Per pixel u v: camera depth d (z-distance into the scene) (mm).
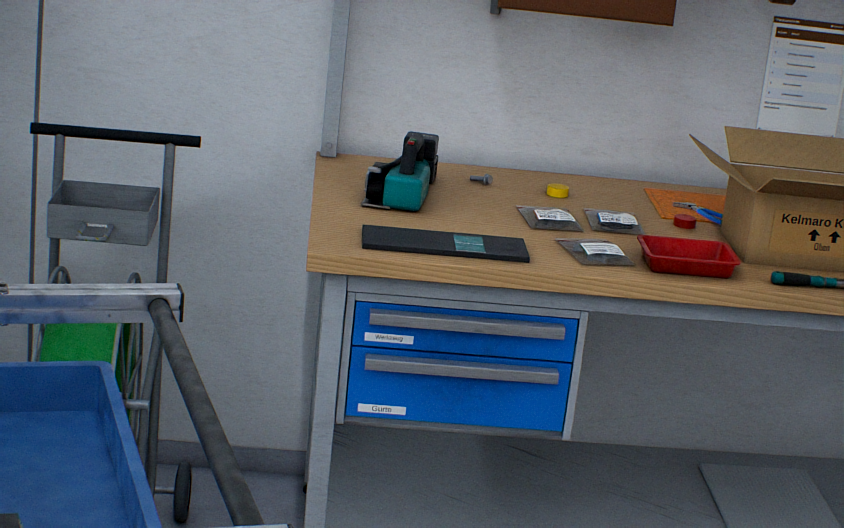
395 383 3283
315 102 3873
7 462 1844
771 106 3939
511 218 3510
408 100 3885
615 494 3857
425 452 3972
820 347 4164
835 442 4259
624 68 3889
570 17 3840
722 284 3225
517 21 3836
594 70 3887
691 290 3200
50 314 1976
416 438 4046
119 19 3777
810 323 3288
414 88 3876
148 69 3822
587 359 4135
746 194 3396
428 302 3230
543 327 3231
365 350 3256
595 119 3927
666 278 3222
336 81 3780
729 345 4146
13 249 3949
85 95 3833
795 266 3390
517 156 3947
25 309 1971
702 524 3748
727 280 3254
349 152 3919
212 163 3908
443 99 3889
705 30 3869
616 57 3879
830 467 4138
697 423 4214
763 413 4217
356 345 3262
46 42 3784
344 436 4009
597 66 3884
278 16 3799
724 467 4072
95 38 3789
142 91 3838
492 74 3876
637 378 4161
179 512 3804
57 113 3843
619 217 3522
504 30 3842
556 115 3918
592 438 4210
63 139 3625
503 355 3277
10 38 3775
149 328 4039
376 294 3218
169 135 3638
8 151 3866
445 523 3619
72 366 1982
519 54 3863
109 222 3467
